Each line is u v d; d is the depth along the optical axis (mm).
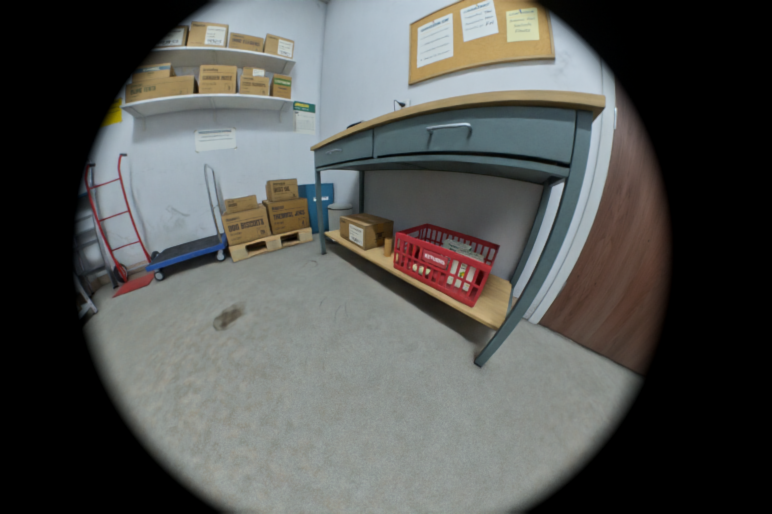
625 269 247
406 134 450
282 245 1409
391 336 625
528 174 378
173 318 503
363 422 328
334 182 1739
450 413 337
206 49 413
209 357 409
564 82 228
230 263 1088
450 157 383
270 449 221
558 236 236
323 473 196
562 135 167
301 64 1141
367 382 445
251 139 1243
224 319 595
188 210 1054
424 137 410
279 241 1355
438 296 596
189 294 690
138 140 469
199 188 1070
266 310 700
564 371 343
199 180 1044
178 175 877
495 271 754
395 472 207
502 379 402
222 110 915
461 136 334
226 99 795
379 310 765
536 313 595
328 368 482
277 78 946
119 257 584
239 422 258
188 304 618
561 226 227
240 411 287
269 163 1483
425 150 424
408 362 514
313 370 468
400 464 224
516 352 489
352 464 224
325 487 165
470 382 419
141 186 636
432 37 481
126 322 341
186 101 577
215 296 724
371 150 585
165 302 575
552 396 284
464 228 836
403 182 1060
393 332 644
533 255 582
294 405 349
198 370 347
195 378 318
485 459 196
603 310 330
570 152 168
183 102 568
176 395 236
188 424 184
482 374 437
